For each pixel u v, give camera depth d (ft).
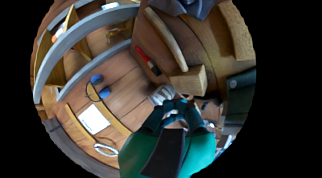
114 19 0.649
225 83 0.250
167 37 0.491
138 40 1.044
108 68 1.463
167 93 1.015
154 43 0.806
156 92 1.076
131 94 1.484
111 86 1.395
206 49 0.334
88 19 0.385
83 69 1.077
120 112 1.305
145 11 0.464
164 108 0.299
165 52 0.753
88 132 0.813
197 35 0.338
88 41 1.416
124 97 1.422
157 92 1.065
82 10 0.807
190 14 0.242
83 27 0.408
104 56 1.292
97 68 1.378
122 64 1.585
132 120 1.328
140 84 1.599
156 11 0.459
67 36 0.294
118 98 1.377
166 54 0.760
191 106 0.227
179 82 0.580
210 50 0.305
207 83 0.425
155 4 0.392
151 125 0.186
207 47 0.318
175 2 0.212
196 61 0.476
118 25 1.574
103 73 1.402
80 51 0.737
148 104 1.536
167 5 0.323
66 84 0.821
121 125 1.162
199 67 0.421
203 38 0.309
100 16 0.461
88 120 0.964
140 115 1.414
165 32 0.479
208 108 0.515
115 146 0.926
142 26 0.755
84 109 1.021
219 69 0.287
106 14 0.493
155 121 0.208
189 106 0.234
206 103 0.496
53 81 0.422
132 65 1.651
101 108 1.141
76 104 0.961
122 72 1.542
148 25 0.671
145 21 0.657
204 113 0.609
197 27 0.296
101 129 1.006
